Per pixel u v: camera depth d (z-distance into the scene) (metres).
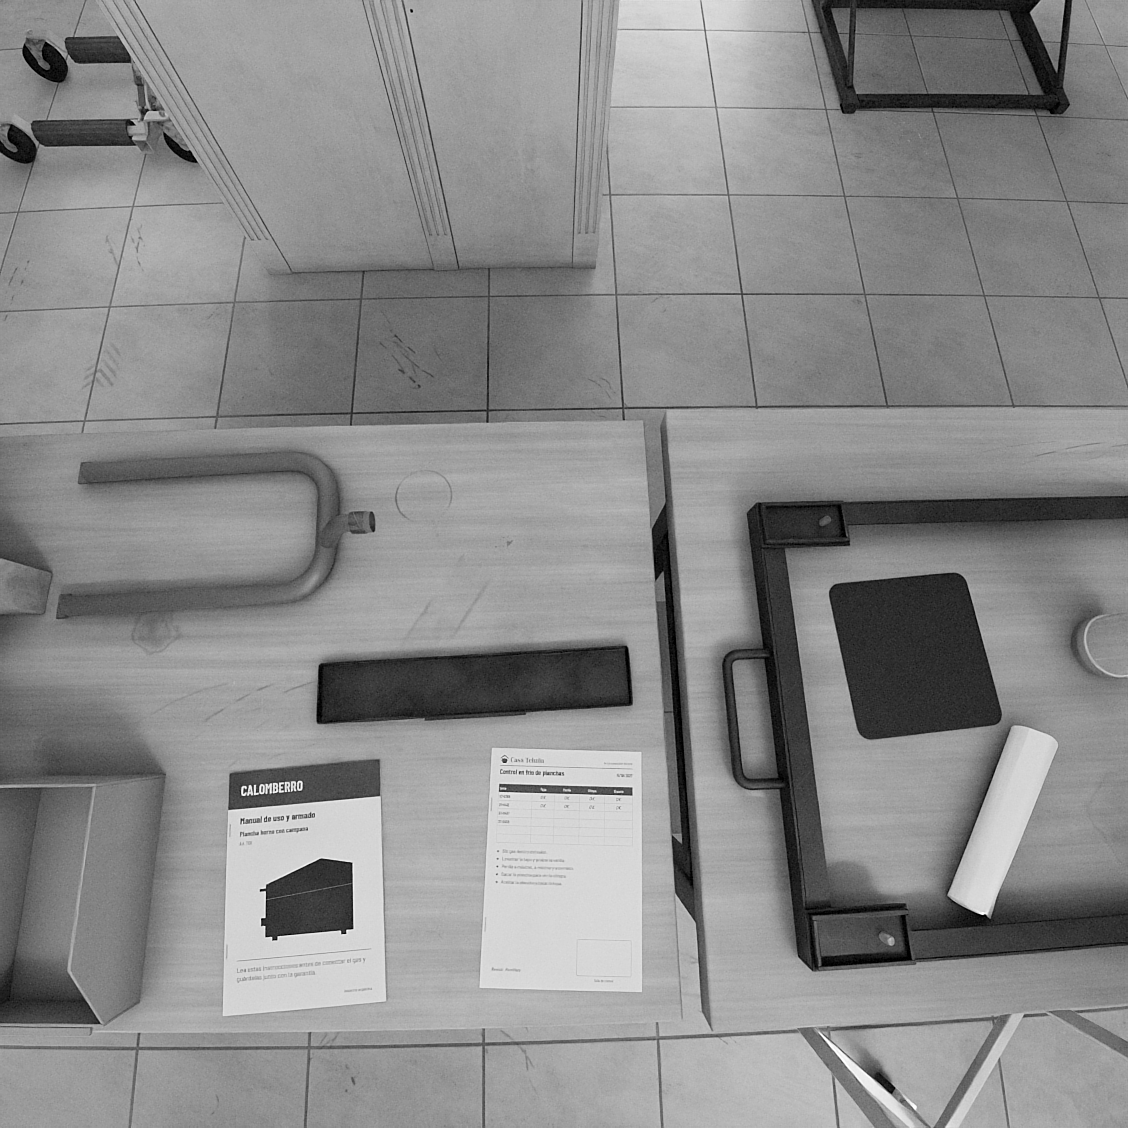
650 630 0.560
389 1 1.031
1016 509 0.548
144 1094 1.170
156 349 1.613
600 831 0.513
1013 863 0.492
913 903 0.483
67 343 1.616
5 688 0.538
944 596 0.550
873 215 1.763
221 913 0.493
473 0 1.036
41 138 1.684
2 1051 1.184
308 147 1.304
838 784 0.507
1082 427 0.599
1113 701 0.528
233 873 0.499
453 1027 0.474
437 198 1.452
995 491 0.579
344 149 1.313
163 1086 1.175
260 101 1.198
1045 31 1.996
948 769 0.511
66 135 1.678
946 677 0.530
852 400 1.598
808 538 0.527
